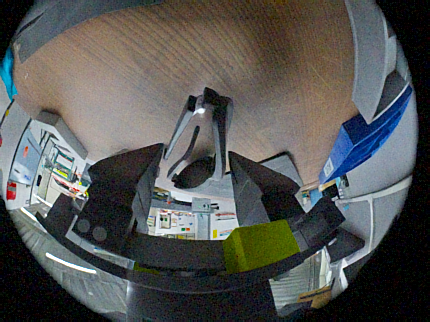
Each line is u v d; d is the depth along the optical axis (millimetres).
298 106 93
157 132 123
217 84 82
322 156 182
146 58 66
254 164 83
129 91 84
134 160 62
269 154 160
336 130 118
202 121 110
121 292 846
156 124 114
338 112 93
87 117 104
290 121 108
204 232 8985
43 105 80
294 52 58
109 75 71
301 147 149
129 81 77
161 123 113
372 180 195
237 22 50
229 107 86
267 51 61
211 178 106
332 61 55
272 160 164
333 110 92
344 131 103
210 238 4007
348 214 414
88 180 2812
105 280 1040
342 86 68
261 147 145
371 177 208
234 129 119
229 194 355
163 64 70
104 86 78
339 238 338
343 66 54
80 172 4604
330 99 82
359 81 50
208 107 62
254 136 127
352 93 69
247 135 126
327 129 117
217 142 66
